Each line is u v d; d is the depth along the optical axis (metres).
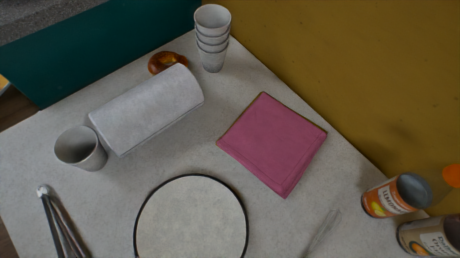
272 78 0.716
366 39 0.471
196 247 0.505
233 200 0.541
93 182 0.553
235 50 0.754
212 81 0.697
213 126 0.635
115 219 0.522
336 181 0.593
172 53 0.703
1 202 0.521
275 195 0.568
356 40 0.488
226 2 0.738
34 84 0.654
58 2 0.558
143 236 0.499
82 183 0.550
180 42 0.754
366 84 0.528
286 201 0.564
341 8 0.474
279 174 0.576
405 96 0.475
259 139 0.612
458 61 0.377
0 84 1.185
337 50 0.536
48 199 0.515
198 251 0.502
